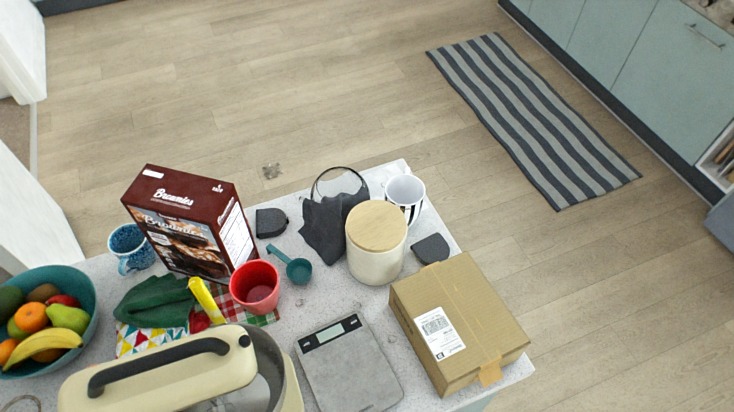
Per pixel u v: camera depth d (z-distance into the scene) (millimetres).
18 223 1500
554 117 2732
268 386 938
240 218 1002
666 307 2042
